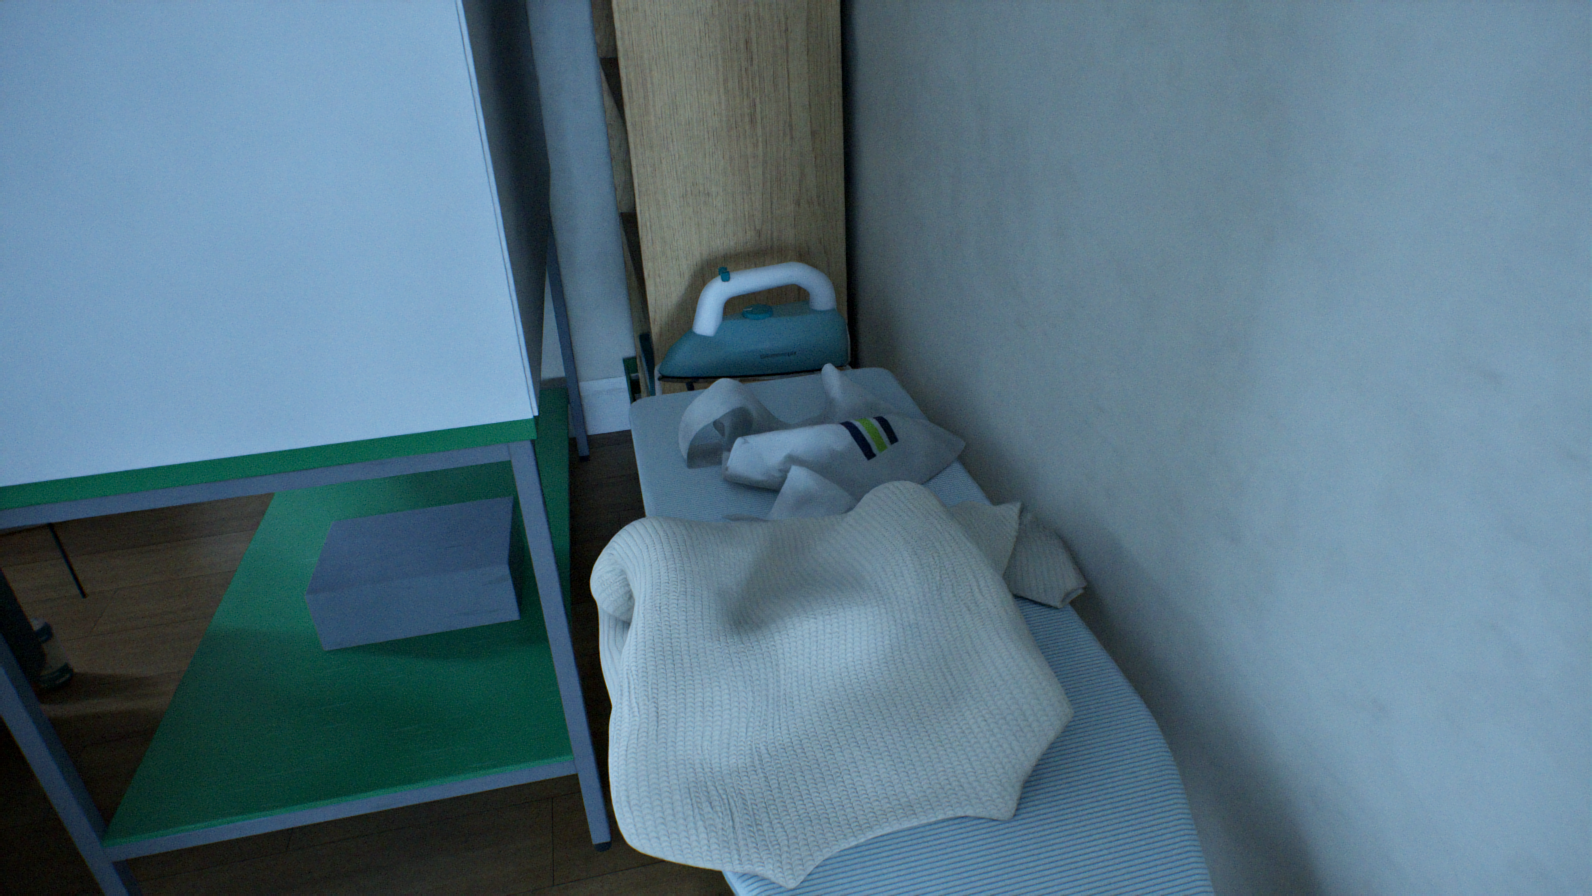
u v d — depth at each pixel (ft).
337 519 7.169
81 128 3.284
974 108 3.243
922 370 4.193
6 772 6.076
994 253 3.259
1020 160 2.962
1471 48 1.430
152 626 7.330
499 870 5.346
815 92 4.484
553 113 8.477
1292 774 2.095
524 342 3.998
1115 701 2.417
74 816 4.555
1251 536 2.118
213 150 3.405
